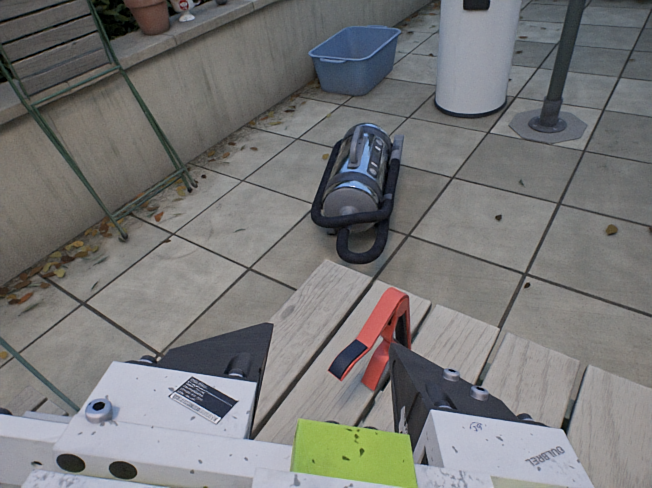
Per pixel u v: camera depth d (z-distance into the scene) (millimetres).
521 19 3156
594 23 2940
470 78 2049
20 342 1410
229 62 2165
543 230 1529
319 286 464
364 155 1530
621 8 3098
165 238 1728
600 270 1371
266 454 109
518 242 1499
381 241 1345
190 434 110
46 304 1527
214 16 1993
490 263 1445
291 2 2385
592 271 1371
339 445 103
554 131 1975
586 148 1873
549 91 1926
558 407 342
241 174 2017
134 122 1851
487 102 2124
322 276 474
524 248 1475
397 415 171
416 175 1861
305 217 1731
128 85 1700
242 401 123
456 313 419
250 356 153
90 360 1327
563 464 124
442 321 414
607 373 358
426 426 135
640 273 1345
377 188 1454
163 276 1566
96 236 1787
